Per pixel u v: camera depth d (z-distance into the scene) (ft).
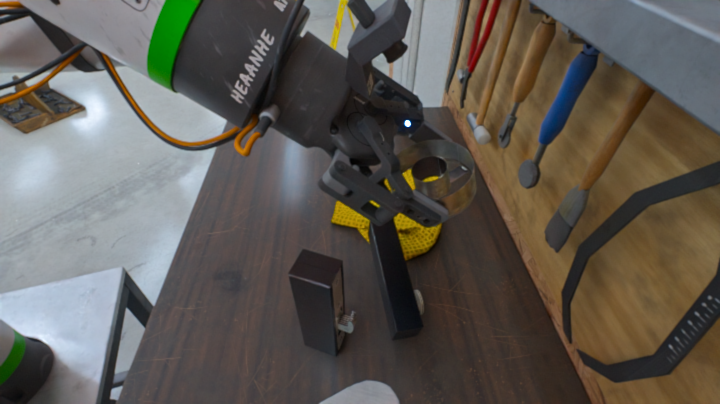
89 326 2.416
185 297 1.871
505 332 1.745
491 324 1.774
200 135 8.055
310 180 2.557
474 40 2.279
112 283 2.660
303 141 0.869
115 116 8.617
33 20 0.916
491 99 2.302
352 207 0.843
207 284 1.929
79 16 0.665
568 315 1.423
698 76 0.313
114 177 6.981
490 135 2.339
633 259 1.220
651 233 1.145
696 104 0.315
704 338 0.988
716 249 0.947
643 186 1.168
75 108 8.643
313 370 1.609
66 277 5.320
